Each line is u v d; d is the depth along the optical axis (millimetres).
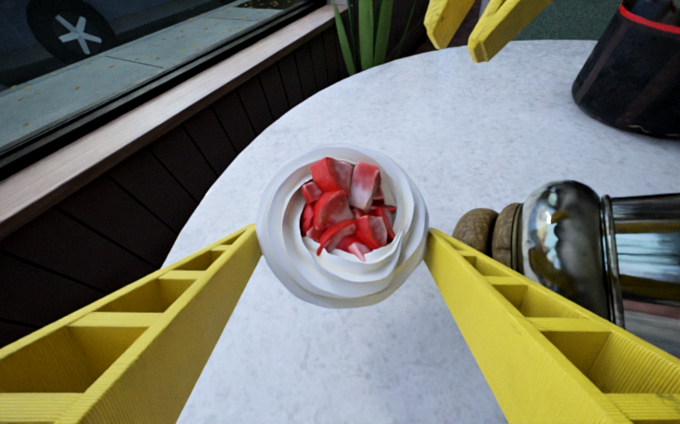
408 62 340
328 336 132
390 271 72
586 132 218
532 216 93
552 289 82
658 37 173
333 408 113
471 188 189
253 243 86
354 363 123
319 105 286
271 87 956
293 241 79
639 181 180
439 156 214
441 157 213
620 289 76
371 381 118
